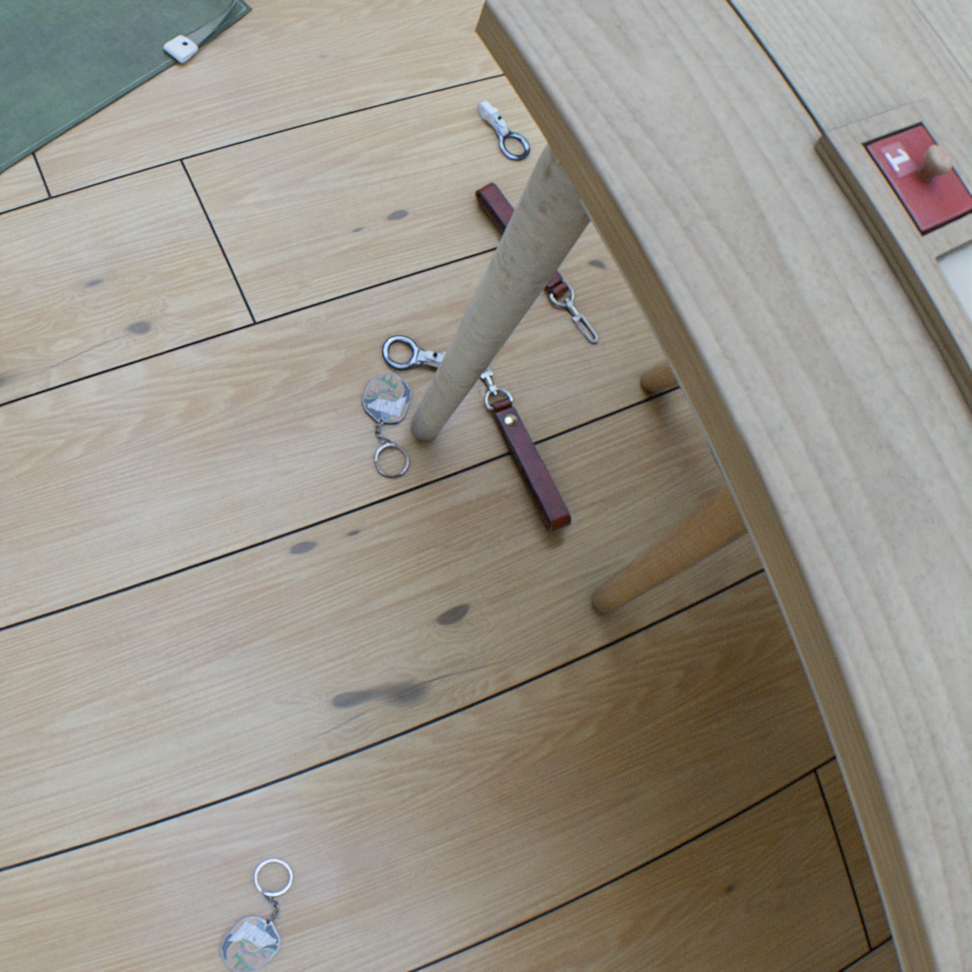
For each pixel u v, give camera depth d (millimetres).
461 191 982
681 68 431
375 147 1006
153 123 1034
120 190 1008
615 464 875
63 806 815
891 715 322
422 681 826
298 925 765
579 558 849
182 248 980
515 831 774
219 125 1027
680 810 763
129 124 1035
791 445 365
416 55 1045
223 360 938
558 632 828
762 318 385
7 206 1011
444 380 782
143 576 876
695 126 420
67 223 999
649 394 894
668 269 395
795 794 753
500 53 459
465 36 1051
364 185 991
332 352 933
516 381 909
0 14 1100
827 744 764
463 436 896
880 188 388
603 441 883
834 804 744
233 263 971
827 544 349
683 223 403
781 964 701
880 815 318
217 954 762
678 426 881
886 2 443
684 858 748
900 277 383
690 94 426
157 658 851
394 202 982
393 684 827
